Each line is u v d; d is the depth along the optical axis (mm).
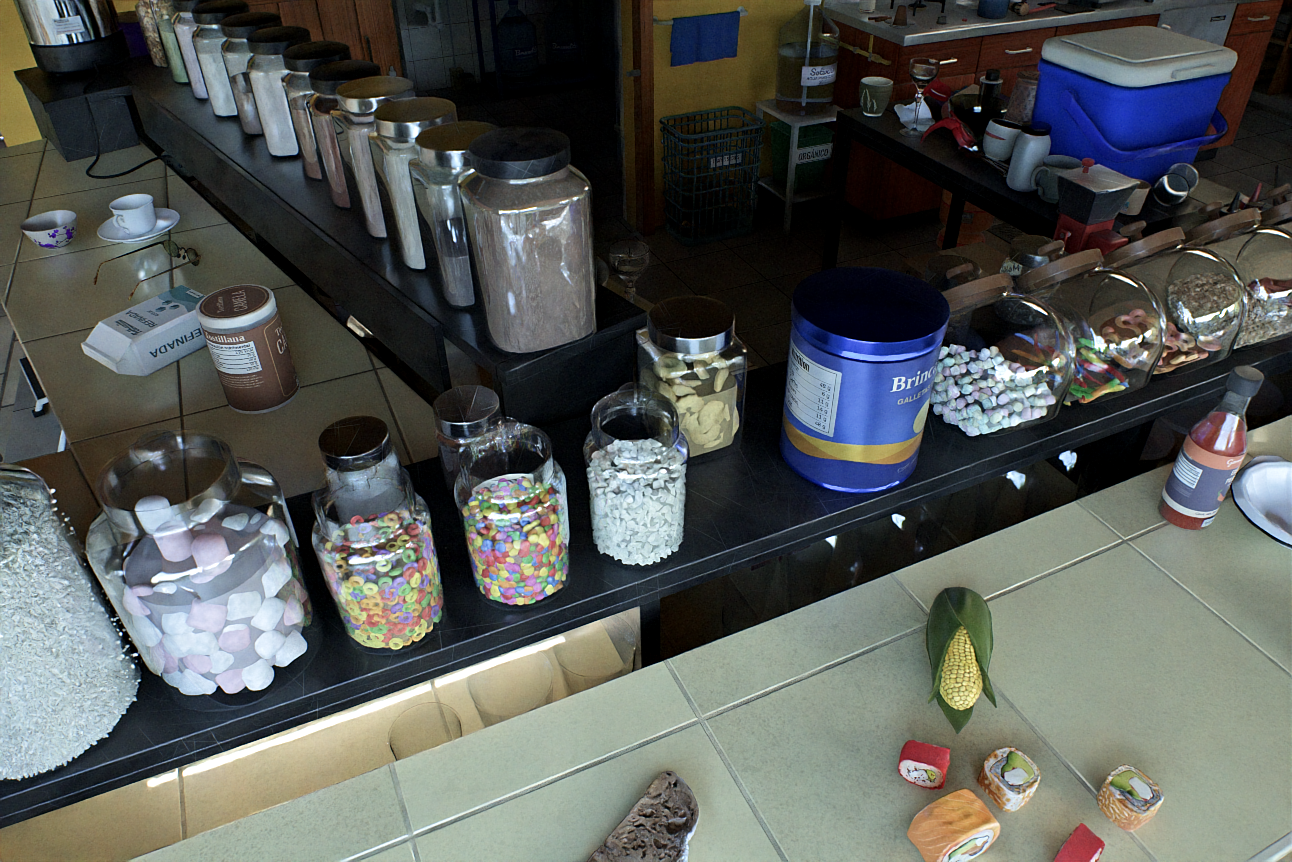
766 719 847
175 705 827
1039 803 775
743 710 856
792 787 791
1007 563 1005
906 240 4118
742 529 1010
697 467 1098
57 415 1248
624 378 1250
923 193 4074
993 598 966
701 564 978
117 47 2143
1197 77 1887
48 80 2094
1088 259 1135
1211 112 1974
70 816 959
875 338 935
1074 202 1630
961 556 1015
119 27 2152
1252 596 961
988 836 719
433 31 5824
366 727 1051
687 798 766
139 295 1523
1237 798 774
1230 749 813
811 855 741
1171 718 841
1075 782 790
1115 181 1607
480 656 910
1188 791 780
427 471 1096
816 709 856
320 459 1164
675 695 870
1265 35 4474
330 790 791
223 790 985
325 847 749
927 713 850
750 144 3883
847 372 962
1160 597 962
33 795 763
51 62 2080
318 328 1428
